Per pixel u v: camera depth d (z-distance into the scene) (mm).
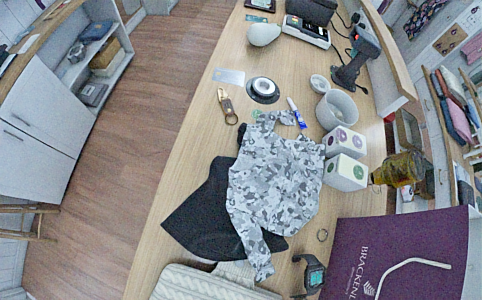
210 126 428
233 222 333
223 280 303
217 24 1789
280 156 365
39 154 931
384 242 206
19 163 789
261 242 326
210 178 382
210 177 382
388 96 378
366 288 205
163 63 1633
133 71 1623
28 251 1199
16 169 775
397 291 142
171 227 368
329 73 473
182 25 1798
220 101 438
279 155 367
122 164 1380
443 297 70
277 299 299
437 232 112
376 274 197
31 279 1130
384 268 186
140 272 350
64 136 1112
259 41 449
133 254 1209
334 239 349
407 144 1086
